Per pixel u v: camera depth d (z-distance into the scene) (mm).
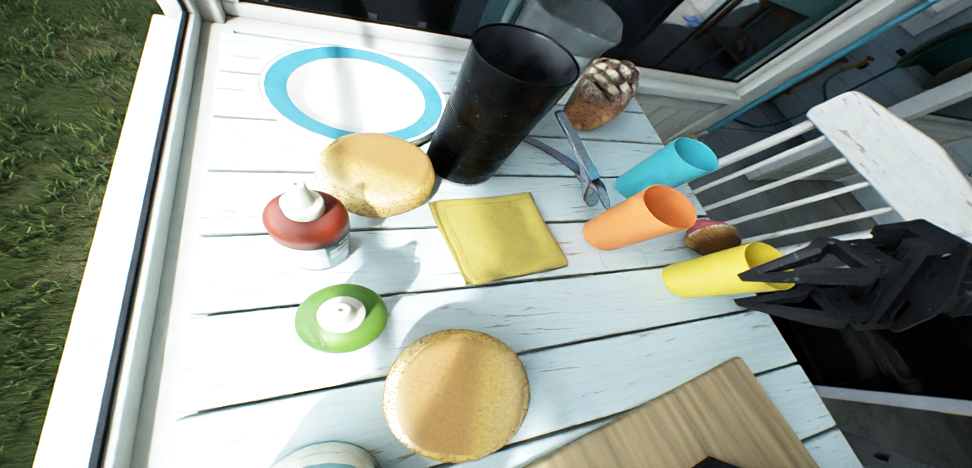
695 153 465
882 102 2126
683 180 447
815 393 444
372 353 315
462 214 415
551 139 539
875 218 2195
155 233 391
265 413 272
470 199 426
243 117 400
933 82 1790
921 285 259
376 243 369
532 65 336
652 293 446
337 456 238
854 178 2268
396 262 365
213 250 319
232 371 279
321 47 445
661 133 1294
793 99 2535
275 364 289
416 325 339
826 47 914
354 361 308
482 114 307
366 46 694
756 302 327
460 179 423
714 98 1060
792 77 1030
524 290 394
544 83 341
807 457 384
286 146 395
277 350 295
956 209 524
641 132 623
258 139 389
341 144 336
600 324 401
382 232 377
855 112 608
